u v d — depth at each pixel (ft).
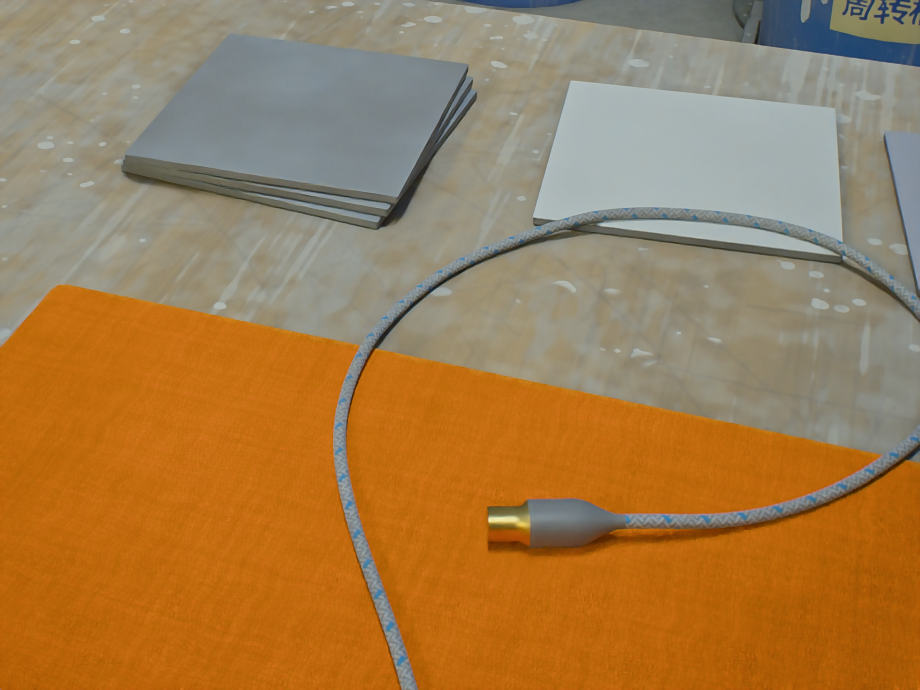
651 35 2.009
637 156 1.702
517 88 1.880
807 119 1.772
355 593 1.145
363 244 1.576
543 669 1.077
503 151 1.743
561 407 1.333
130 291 1.508
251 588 1.151
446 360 1.402
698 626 1.110
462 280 1.515
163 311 1.470
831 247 1.523
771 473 1.253
